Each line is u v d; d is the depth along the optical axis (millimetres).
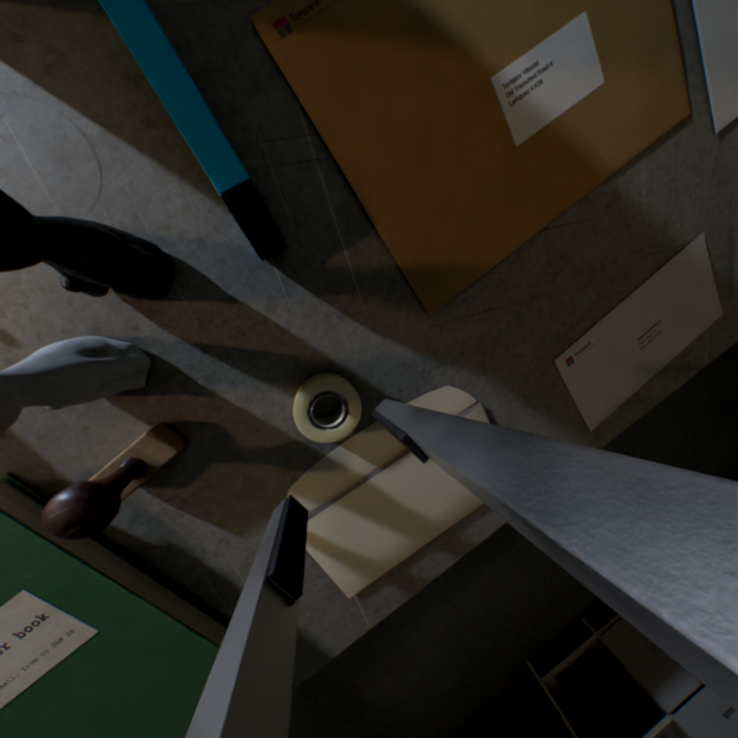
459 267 218
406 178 194
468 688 1583
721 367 1508
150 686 206
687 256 270
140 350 179
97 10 144
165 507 206
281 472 221
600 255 249
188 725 221
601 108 216
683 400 1492
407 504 248
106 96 152
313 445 223
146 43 127
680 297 280
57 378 125
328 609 261
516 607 1531
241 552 228
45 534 176
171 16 151
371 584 267
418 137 190
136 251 141
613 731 1597
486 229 216
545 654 1671
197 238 175
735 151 259
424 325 223
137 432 191
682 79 228
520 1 186
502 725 1741
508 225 220
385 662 1384
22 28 139
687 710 1246
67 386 128
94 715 200
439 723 1588
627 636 1514
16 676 181
